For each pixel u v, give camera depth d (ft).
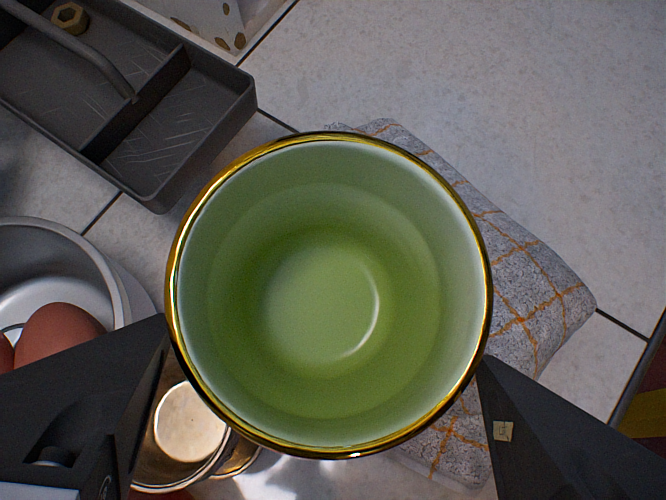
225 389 0.429
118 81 1.105
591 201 1.287
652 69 1.415
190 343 0.414
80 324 1.056
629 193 1.288
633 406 1.900
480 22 1.510
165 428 0.958
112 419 0.311
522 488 0.375
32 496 0.244
